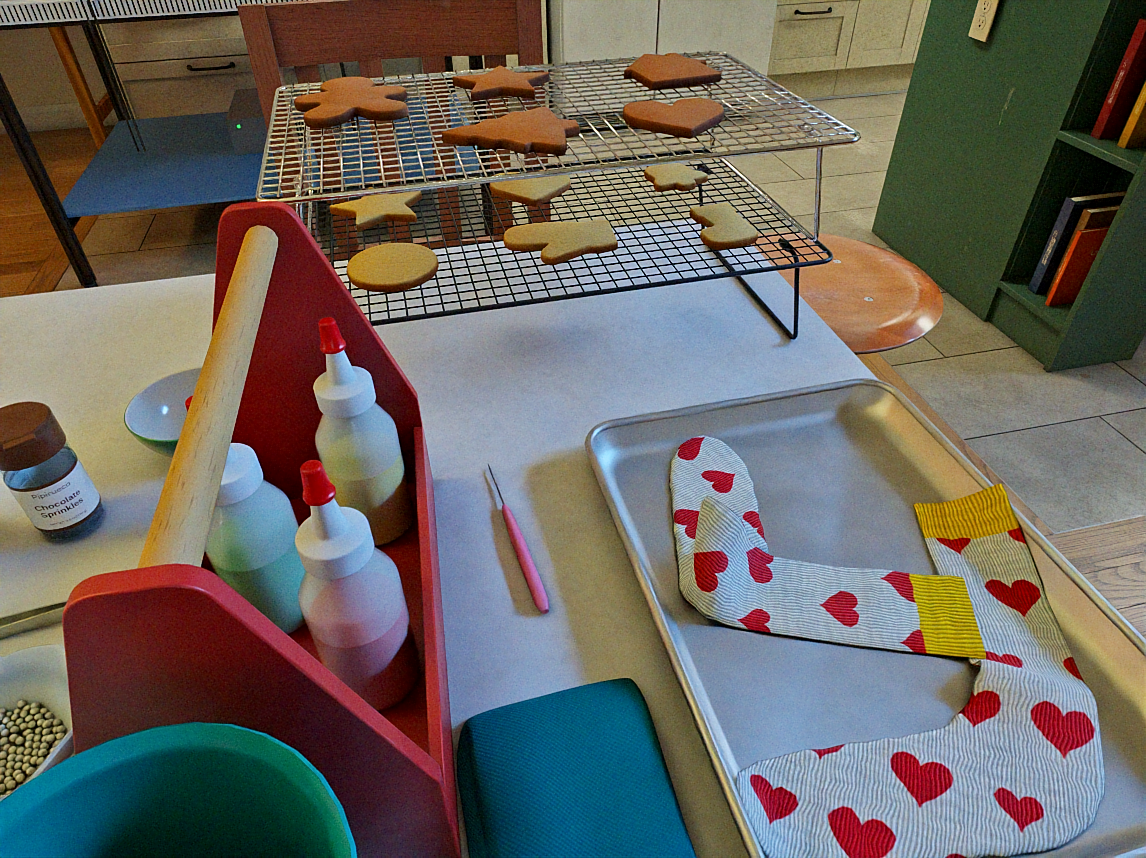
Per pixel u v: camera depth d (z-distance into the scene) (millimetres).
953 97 2063
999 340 2011
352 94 578
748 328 661
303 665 224
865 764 356
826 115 550
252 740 195
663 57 650
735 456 525
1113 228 1653
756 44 3181
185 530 219
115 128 2758
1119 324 1842
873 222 2586
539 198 647
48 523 462
